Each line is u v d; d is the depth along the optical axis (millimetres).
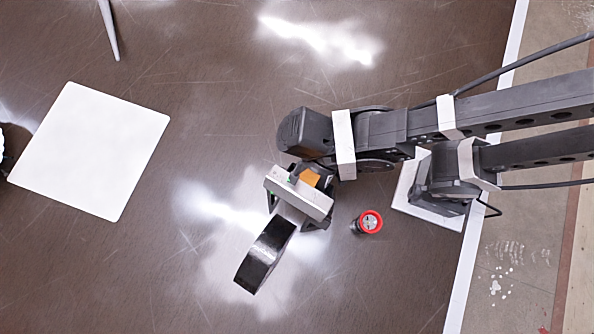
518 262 1417
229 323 580
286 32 750
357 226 558
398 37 753
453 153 473
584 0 1814
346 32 754
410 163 660
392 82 720
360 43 746
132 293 590
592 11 1795
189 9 762
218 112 692
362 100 707
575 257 1427
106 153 660
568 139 367
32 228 618
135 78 710
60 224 621
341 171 423
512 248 1433
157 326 576
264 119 690
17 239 612
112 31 706
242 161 663
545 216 1475
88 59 720
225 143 673
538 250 1433
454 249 624
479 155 449
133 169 652
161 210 633
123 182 644
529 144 401
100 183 643
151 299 588
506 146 425
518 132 1586
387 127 376
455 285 609
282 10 767
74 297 587
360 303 594
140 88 703
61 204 632
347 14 768
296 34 749
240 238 621
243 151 669
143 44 734
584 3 1809
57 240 613
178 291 593
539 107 279
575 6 1802
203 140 674
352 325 583
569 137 367
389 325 585
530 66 1690
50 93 696
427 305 595
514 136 1580
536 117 287
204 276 601
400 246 623
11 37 732
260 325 580
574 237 1451
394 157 401
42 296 586
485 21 770
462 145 465
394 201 638
